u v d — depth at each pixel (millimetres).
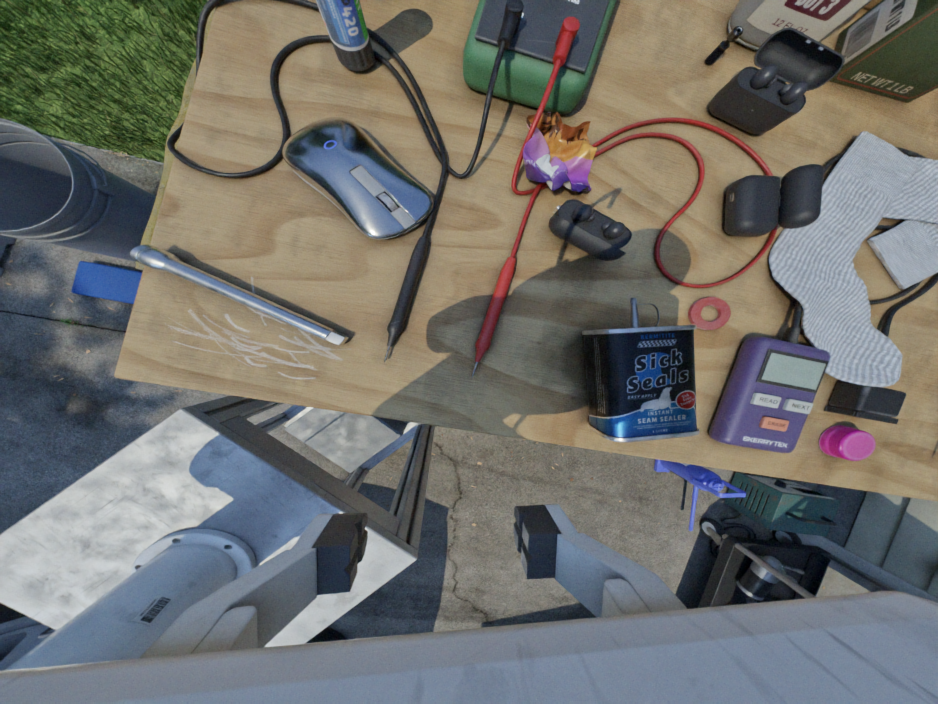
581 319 246
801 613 52
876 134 261
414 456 652
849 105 256
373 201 202
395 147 220
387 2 211
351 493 398
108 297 930
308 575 74
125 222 733
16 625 830
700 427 267
